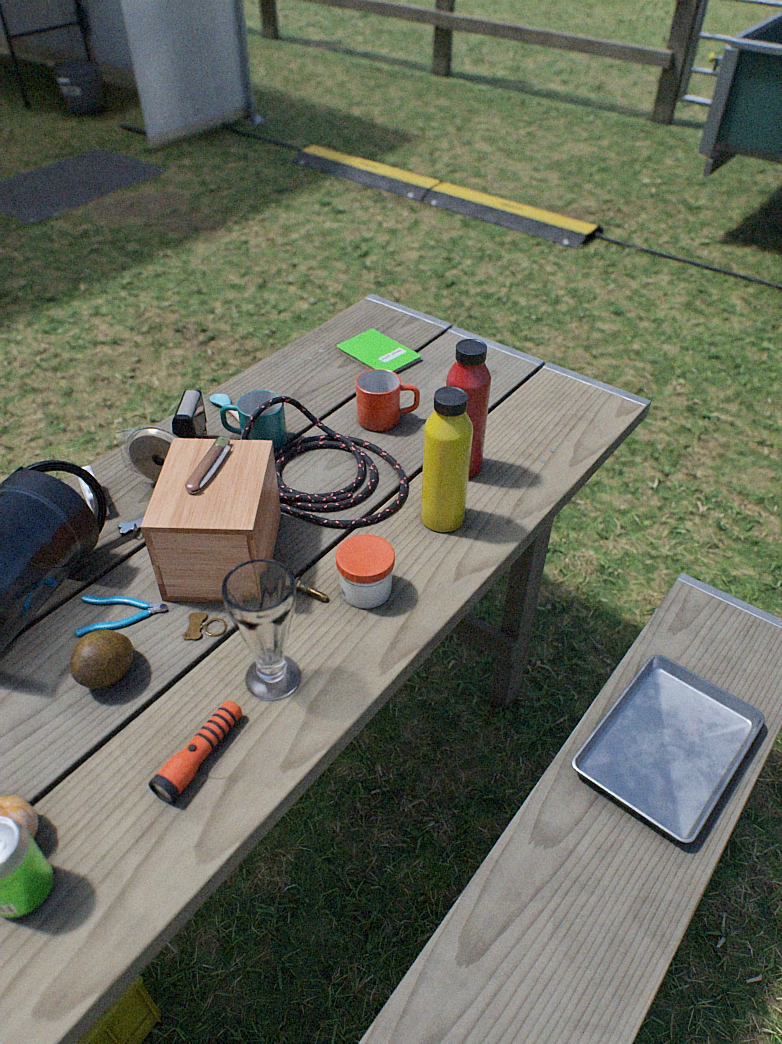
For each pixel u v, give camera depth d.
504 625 1.726
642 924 1.128
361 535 1.166
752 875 1.630
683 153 4.686
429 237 3.822
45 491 1.111
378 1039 1.023
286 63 6.023
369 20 7.015
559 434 1.474
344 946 1.525
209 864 0.893
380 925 1.554
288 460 1.412
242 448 1.193
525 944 1.108
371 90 5.542
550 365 1.641
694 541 2.333
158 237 3.797
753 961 1.512
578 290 3.447
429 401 1.547
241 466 1.162
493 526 1.294
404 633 1.133
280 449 1.415
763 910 1.580
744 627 1.520
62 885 0.875
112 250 3.691
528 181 4.349
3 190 4.183
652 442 2.659
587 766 1.300
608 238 3.793
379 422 1.457
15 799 0.896
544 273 3.560
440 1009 1.049
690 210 4.082
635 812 1.237
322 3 6.016
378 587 1.137
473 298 3.388
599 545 2.318
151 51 4.322
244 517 1.084
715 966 1.505
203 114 4.759
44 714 1.031
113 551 1.245
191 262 3.609
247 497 1.113
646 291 3.446
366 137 4.841
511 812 1.724
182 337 3.138
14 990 0.800
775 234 3.880
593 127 4.977
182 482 1.135
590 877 1.175
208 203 4.095
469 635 1.787
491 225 3.928
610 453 1.477
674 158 4.591
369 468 1.388
